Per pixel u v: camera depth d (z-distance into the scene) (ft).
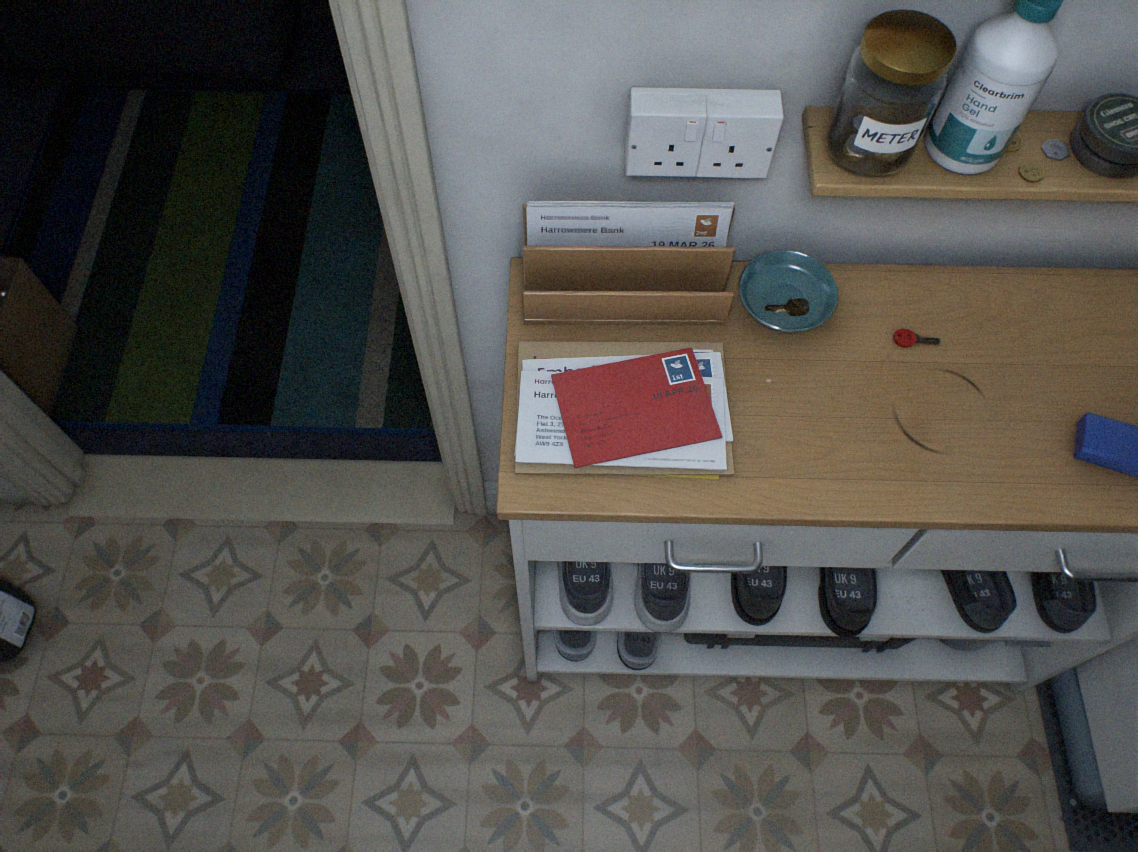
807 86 3.020
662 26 2.829
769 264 3.636
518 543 3.588
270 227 7.260
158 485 6.266
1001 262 3.798
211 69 7.767
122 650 5.778
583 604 4.482
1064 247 3.706
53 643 5.796
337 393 6.592
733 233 3.674
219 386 6.614
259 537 6.118
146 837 5.297
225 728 5.569
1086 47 2.863
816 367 3.482
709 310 3.472
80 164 7.544
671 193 3.479
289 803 5.381
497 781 5.440
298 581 5.983
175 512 6.178
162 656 5.762
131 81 7.991
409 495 6.240
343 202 7.376
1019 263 3.801
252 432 6.468
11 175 7.510
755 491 3.252
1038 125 3.044
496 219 3.631
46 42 7.625
